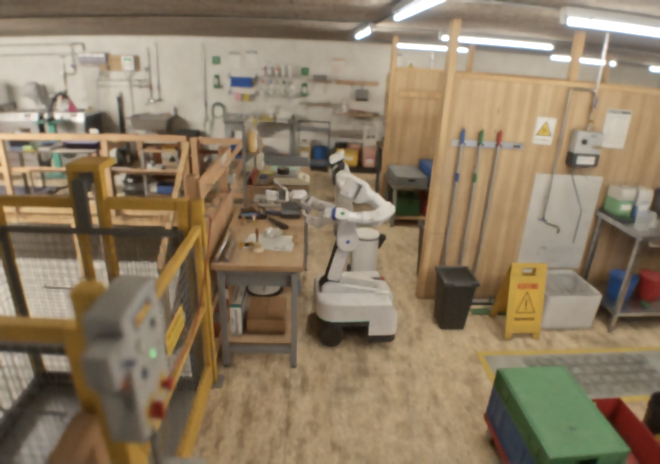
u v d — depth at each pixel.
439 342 3.281
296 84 8.060
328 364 2.994
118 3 2.819
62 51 7.632
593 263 3.840
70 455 1.115
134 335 0.922
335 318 3.071
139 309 0.951
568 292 3.411
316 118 8.311
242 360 2.990
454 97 3.245
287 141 8.453
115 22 4.502
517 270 3.265
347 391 2.751
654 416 2.288
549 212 3.629
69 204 2.268
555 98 3.272
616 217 3.396
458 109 3.280
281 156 5.588
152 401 1.022
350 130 8.423
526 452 1.928
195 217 2.321
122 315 0.872
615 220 3.396
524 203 3.591
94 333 0.870
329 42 7.805
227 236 2.926
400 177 5.292
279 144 8.469
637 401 2.693
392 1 2.403
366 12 3.022
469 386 2.828
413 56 7.951
